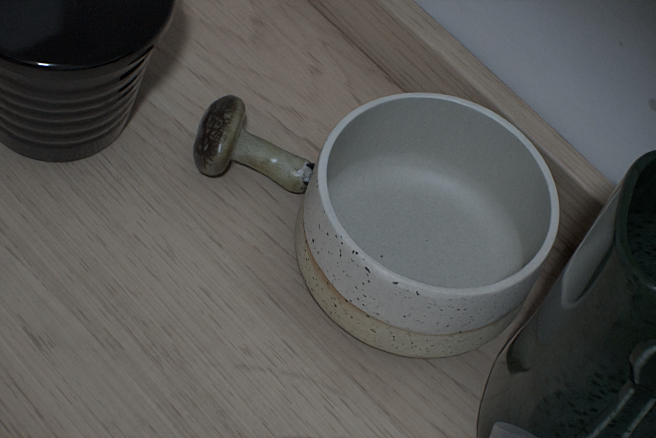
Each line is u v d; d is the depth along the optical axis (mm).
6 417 534
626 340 457
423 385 577
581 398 490
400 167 623
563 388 494
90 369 553
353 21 668
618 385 476
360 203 613
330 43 675
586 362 477
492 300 542
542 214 577
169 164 617
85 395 546
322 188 550
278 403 560
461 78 628
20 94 557
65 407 541
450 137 607
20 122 577
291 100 650
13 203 590
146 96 636
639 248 525
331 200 607
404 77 660
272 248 602
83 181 603
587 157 617
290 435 553
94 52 538
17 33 536
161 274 584
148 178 611
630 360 462
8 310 561
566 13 581
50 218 590
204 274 588
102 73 542
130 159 615
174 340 568
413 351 564
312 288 573
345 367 575
